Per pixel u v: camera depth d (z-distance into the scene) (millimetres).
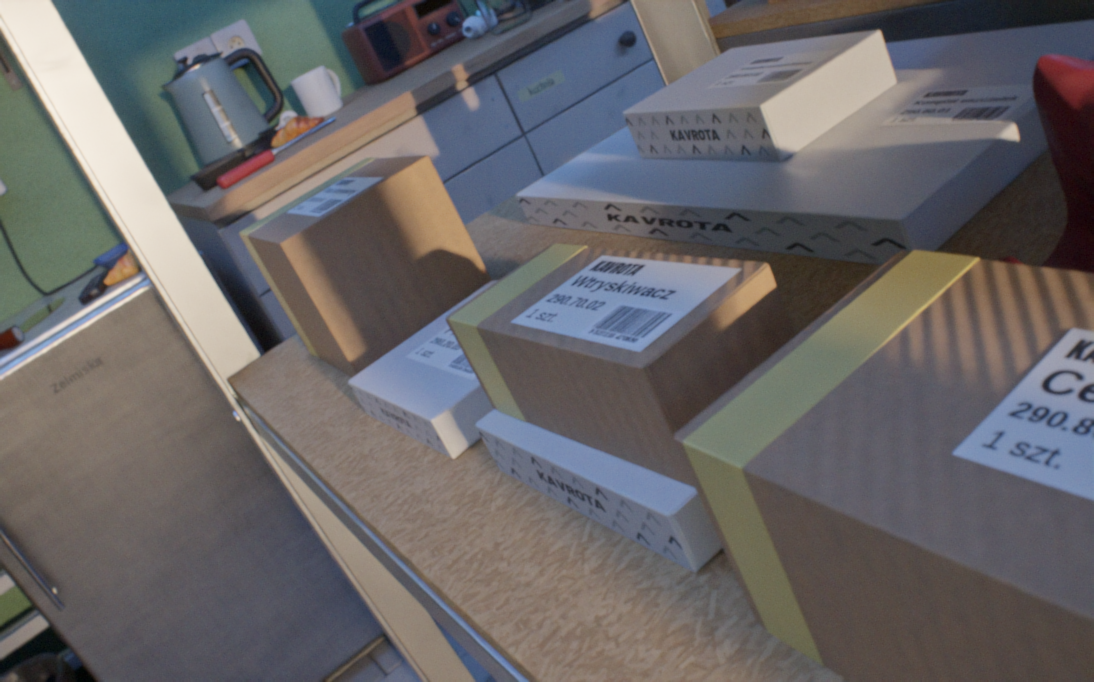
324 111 1898
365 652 1757
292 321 538
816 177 395
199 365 1486
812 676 197
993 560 129
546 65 1776
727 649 215
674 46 738
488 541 299
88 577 1423
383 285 469
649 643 228
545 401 288
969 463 149
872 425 170
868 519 149
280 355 575
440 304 487
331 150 1567
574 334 259
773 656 207
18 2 496
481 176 1732
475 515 317
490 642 265
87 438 1404
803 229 374
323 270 452
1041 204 334
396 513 340
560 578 267
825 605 180
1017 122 356
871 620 166
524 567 279
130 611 1463
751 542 192
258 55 1837
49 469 1377
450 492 338
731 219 411
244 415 563
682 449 195
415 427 375
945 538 137
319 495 449
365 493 365
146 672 1485
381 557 367
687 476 240
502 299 307
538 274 313
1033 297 182
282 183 1561
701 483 196
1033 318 176
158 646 1493
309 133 1637
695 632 225
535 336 270
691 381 234
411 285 477
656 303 254
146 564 1471
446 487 342
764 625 214
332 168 1583
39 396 1360
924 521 143
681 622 230
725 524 198
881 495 152
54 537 1390
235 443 1530
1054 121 230
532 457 296
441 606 299
